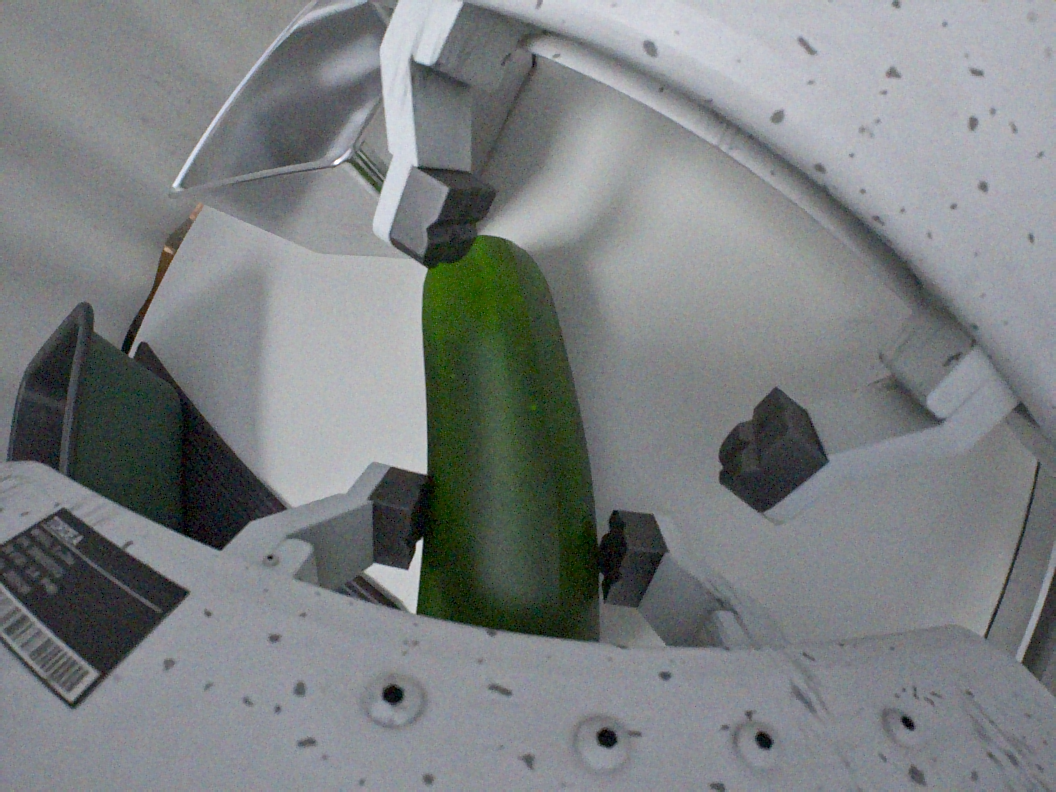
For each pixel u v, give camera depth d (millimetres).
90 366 110
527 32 58
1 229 115
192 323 193
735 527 104
